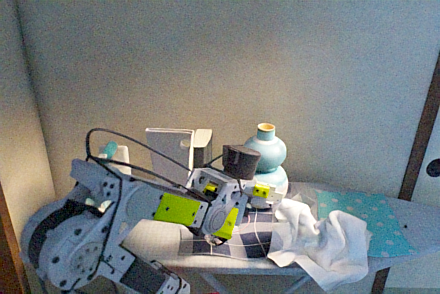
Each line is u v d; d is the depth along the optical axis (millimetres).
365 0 954
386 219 994
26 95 1017
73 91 1059
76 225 412
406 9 964
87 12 965
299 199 977
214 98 1070
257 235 922
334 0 953
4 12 904
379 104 1079
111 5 957
